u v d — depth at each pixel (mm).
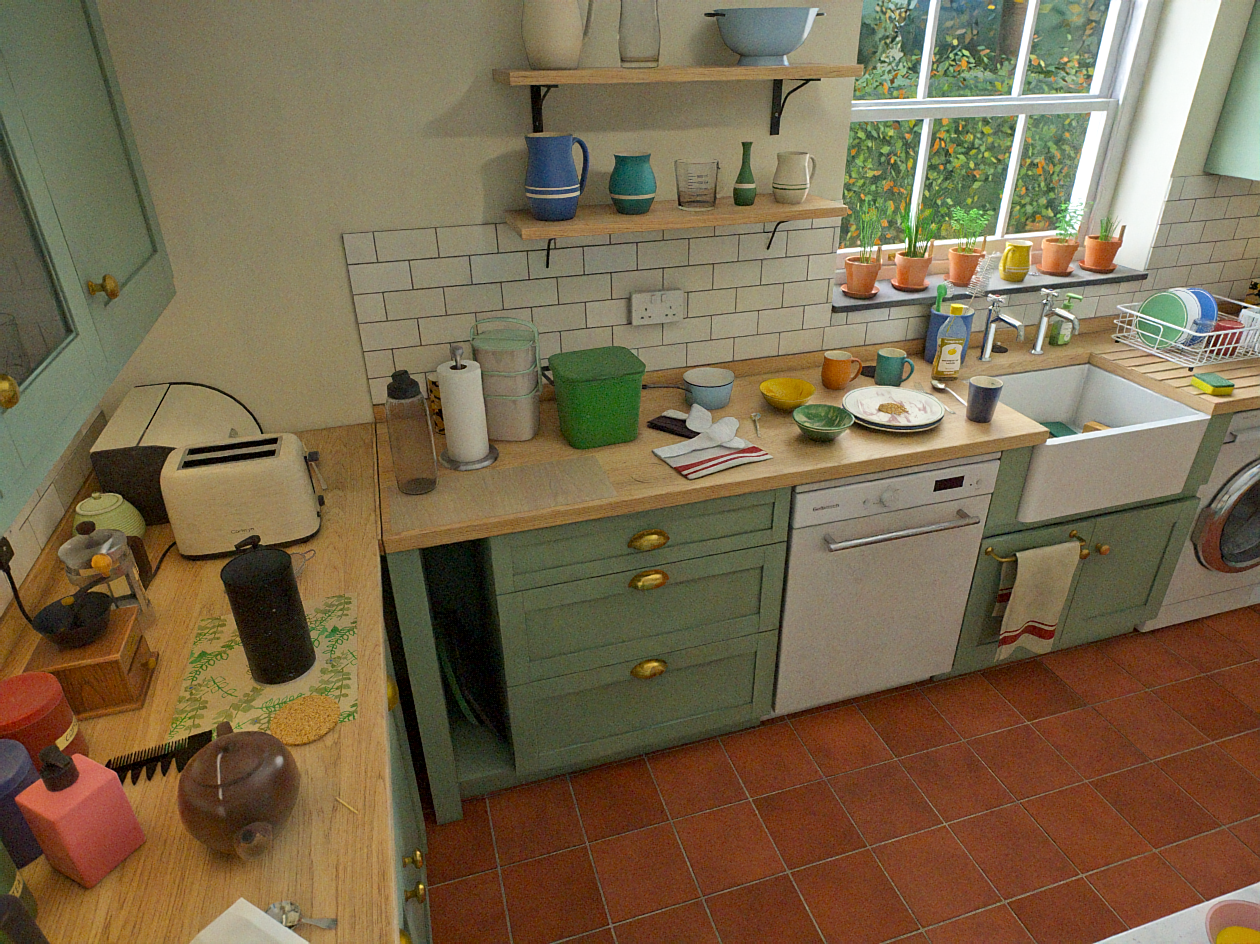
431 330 2112
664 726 2203
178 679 1302
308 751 1166
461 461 1942
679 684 2158
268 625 1226
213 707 1241
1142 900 1914
